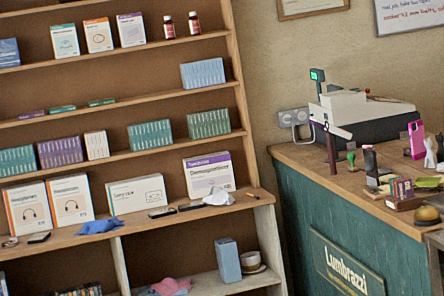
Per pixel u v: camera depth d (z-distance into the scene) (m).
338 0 5.073
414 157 4.297
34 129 4.760
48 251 4.850
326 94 4.775
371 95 5.188
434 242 3.249
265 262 5.057
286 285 5.198
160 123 4.799
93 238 4.529
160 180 4.854
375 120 4.725
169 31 4.768
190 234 5.022
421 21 5.198
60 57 4.659
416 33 5.210
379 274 3.870
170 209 4.709
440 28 5.241
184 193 4.987
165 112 4.912
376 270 3.893
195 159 4.894
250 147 4.896
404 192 3.598
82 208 4.769
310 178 4.487
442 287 3.372
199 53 4.919
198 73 4.814
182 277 5.035
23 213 4.702
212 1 4.903
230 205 4.687
